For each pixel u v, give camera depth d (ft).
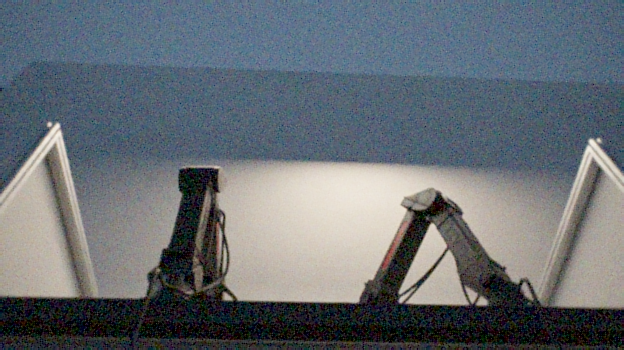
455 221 3.695
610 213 4.280
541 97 13.479
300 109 12.363
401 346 2.690
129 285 7.692
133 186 9.641
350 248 8.548
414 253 4.105
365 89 13.398
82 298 2.660
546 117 12.592
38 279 4.231
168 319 2.579
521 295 2.923
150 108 12.076
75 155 10.378
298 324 2.583
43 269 4.311
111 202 9.235
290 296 7.658
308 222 9.033
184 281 3.021
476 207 9.589
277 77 13.747
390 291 3.994
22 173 3.737
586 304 4.594
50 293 4.447
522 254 8.616
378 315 2.651
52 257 4.466
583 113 12.850
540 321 2.660
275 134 11.380
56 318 2.553
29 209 4.057
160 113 11.907
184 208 3.572
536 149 11.358
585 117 12.682
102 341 2.644
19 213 3.911
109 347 2.593
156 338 2.647
